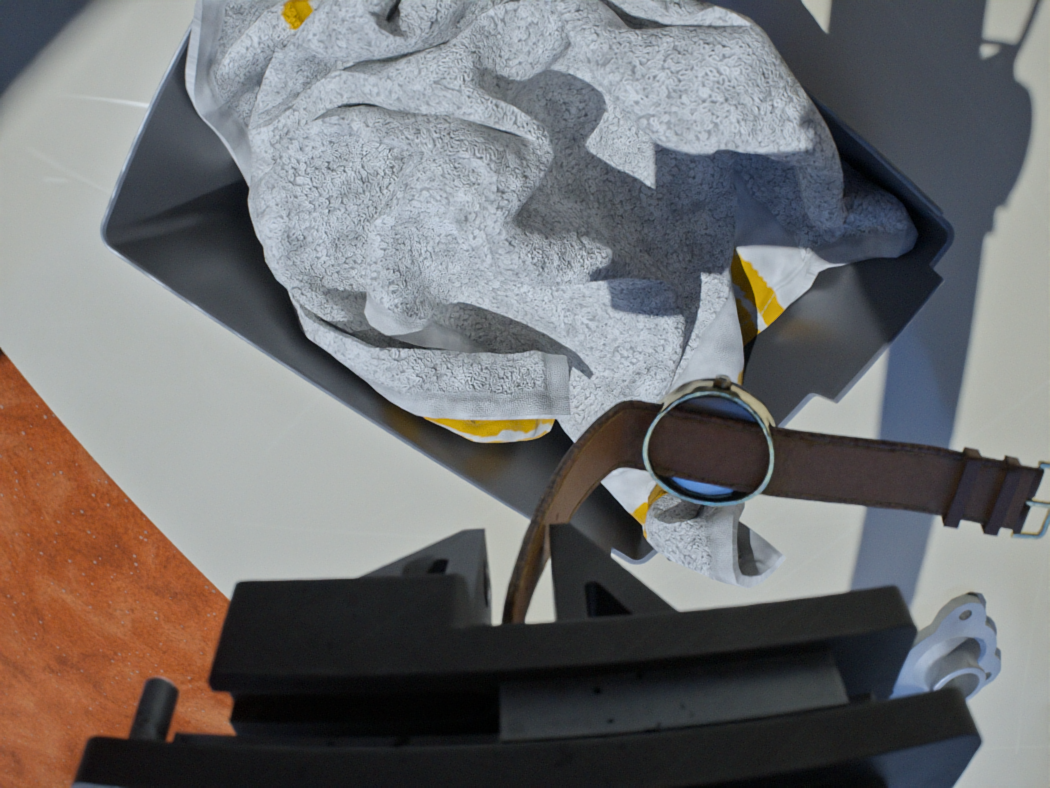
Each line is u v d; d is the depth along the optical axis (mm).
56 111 295
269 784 77
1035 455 375
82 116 297
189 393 364
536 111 262
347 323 280
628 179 291
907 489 178
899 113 293
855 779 77
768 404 308
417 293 280
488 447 313
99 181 312
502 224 228
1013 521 173
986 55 277
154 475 388
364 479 386
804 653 90
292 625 96
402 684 90
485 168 219
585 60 213
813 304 312
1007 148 297
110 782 75
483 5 220
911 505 180
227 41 225
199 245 281
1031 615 436
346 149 258
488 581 138
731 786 76
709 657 89
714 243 296
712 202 295
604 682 90
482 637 93
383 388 280
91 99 293
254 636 94
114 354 354
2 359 1290
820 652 90
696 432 183
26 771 2004
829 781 77
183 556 1506
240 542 408
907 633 90
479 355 287
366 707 97
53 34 277
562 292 284
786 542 402
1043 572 417
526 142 229
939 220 250
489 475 301
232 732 1795
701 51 197
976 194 308
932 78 285
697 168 286
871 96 291
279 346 273
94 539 1496
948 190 308
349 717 95
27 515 1473
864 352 271
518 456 321
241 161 281
